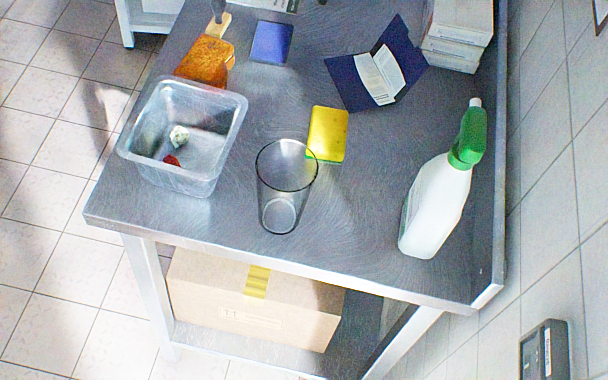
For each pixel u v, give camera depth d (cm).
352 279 87.8
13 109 207.4
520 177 86.7
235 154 97.4
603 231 59.1
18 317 168.1
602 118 65.0
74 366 162.5
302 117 103.2
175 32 111.2
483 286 82.7
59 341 165.7
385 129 103.7
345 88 107.2
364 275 87.9
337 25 117.0
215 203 91.9
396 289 87.5
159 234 88.9
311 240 90.2
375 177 97.9
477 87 111.7
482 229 89.3
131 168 93.8
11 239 180.8
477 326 90.2
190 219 89.9
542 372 59.1
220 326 145.8
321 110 100.1
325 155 96.4
